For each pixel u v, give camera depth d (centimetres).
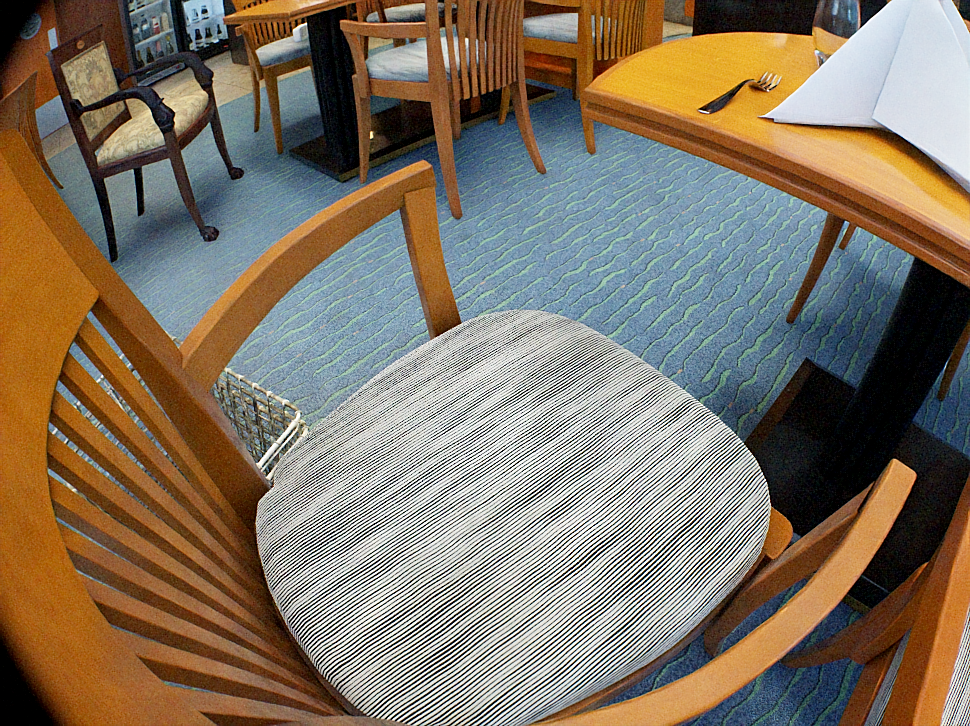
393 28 141.3
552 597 43.3
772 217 181.9
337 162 204.7
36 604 11.5
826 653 63.8
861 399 85.8
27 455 18.7
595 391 59.6
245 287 47.8
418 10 245.3
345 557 45.5
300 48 206.7
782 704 73.7
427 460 53.2
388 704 36.5
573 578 44.5
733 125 48.2
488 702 37.0
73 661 10.6
